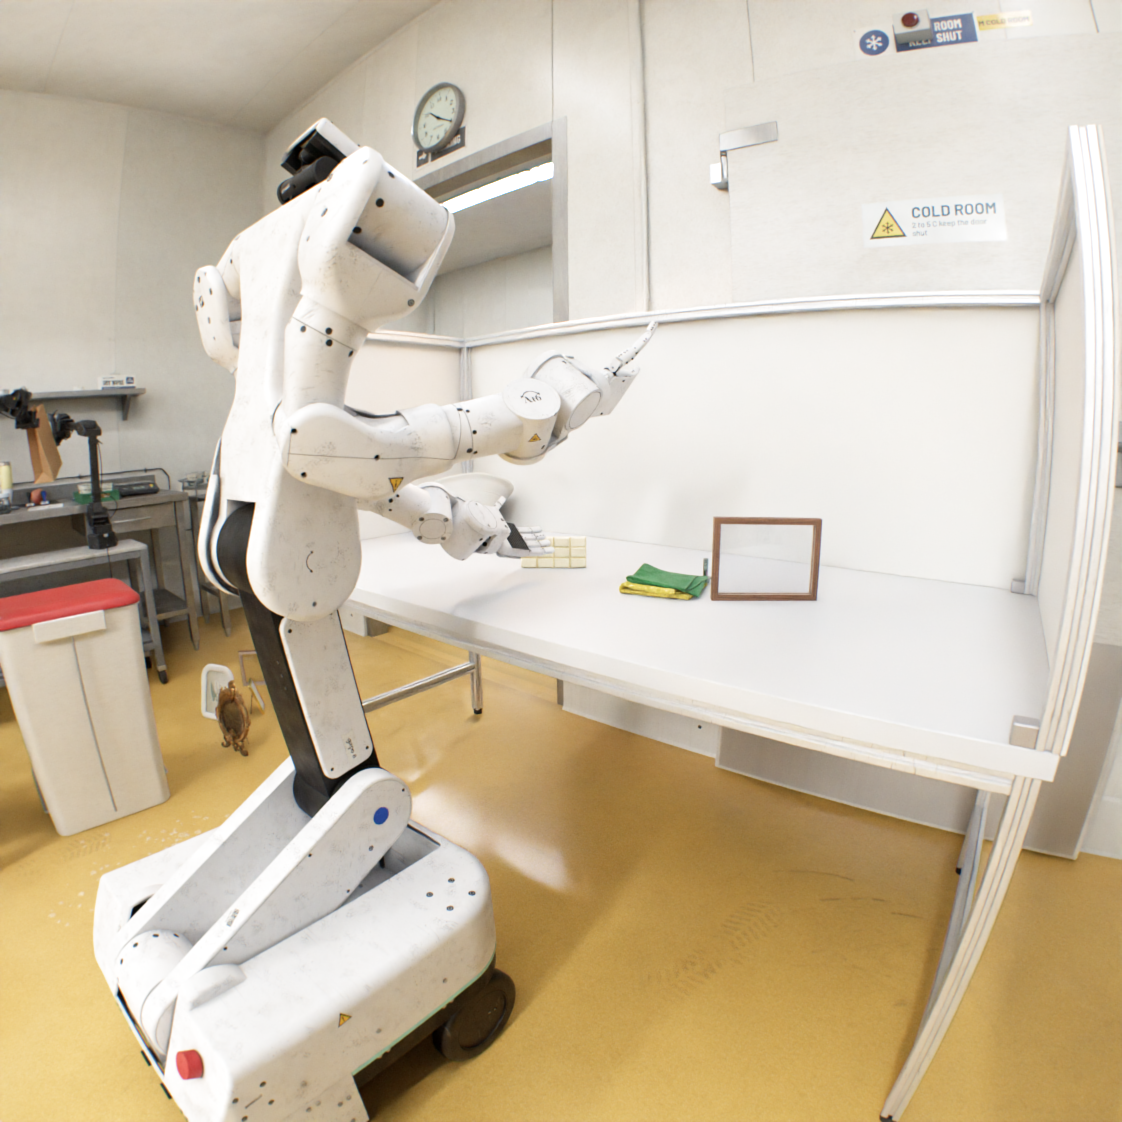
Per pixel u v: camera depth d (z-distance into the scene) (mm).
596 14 1815
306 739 833
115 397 3004
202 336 906
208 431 3492
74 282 2695
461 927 816
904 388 1286
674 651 915
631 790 1813
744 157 1523
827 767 1656
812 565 1163
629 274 1944
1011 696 685
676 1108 788
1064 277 820
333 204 573
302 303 609
